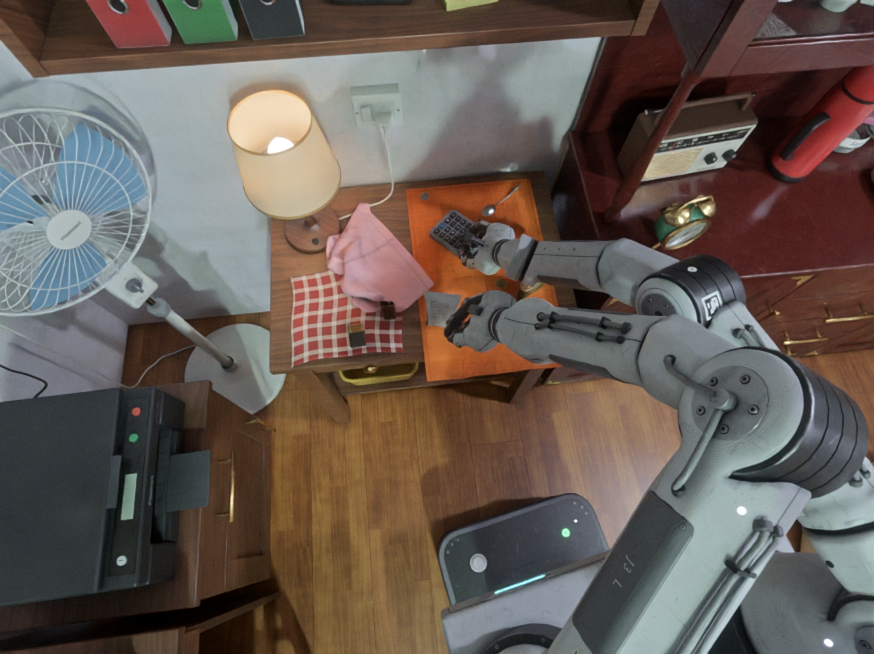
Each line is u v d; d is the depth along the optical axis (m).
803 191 1.137
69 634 1.134
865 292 1.252
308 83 1.004
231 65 0.947
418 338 1.135
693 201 0.935
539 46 0.988
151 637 0.878
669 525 0.365
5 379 1.314
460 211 1.268
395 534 1.641
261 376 1.807
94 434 0.968
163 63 0.645
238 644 1.516
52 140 1.060
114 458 0.953
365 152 1.203
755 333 0.545
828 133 1.009
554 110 1.150
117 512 0.935
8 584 0.868
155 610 1.007
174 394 1.178
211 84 0.980
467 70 1.020
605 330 0.525
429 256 1.216
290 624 1.539
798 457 0.324
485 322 0.795
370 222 1.243
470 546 1.391
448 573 1.365
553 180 1.392
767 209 1.116
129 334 1.896
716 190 1.134
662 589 0.359
